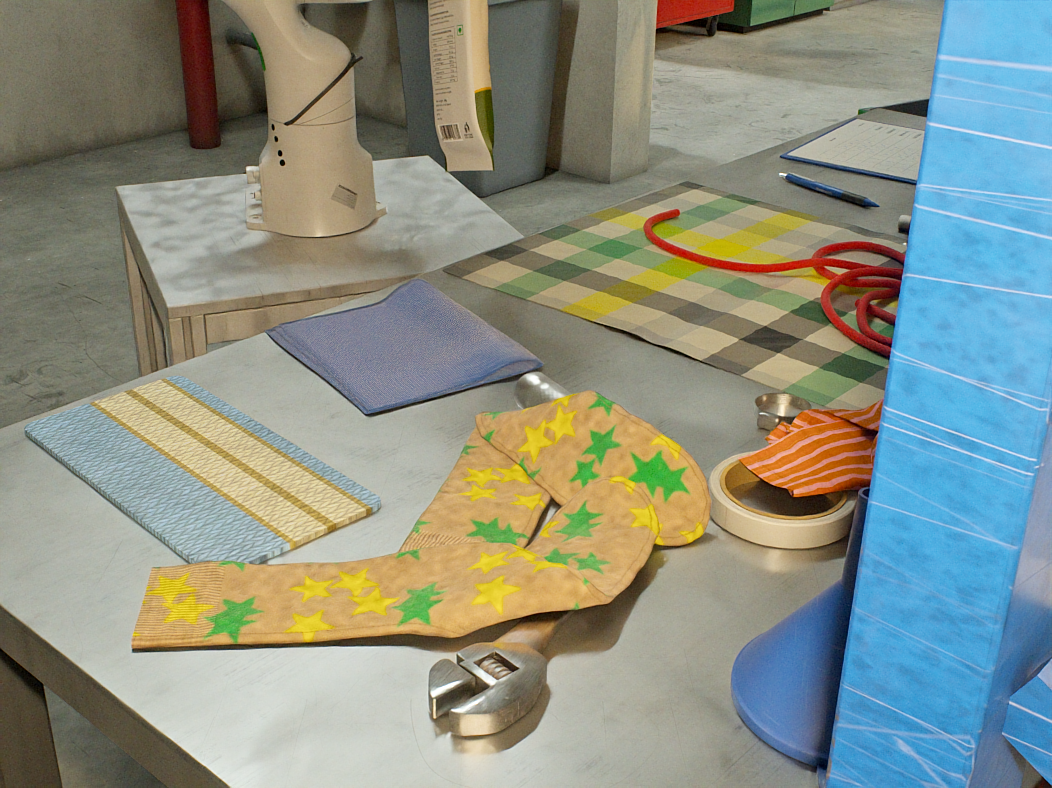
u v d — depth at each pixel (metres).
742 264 1.234
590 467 0.850
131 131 4.602
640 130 4.307
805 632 0.665
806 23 6.744
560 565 0.745
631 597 0.772
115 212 3.937
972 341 0.270
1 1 4.114
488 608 0.726
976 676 0.296
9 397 2.844
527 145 4.188
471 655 0.698
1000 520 0.279
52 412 0.966
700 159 4.539
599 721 0.674
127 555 0.801
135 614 0.748
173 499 0.852
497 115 4.028
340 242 1.660
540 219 3.949
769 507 0.865
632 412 0.983
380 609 0.746
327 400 0.991
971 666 0.296
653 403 0.996
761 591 0.779
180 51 4.432
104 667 0.706
